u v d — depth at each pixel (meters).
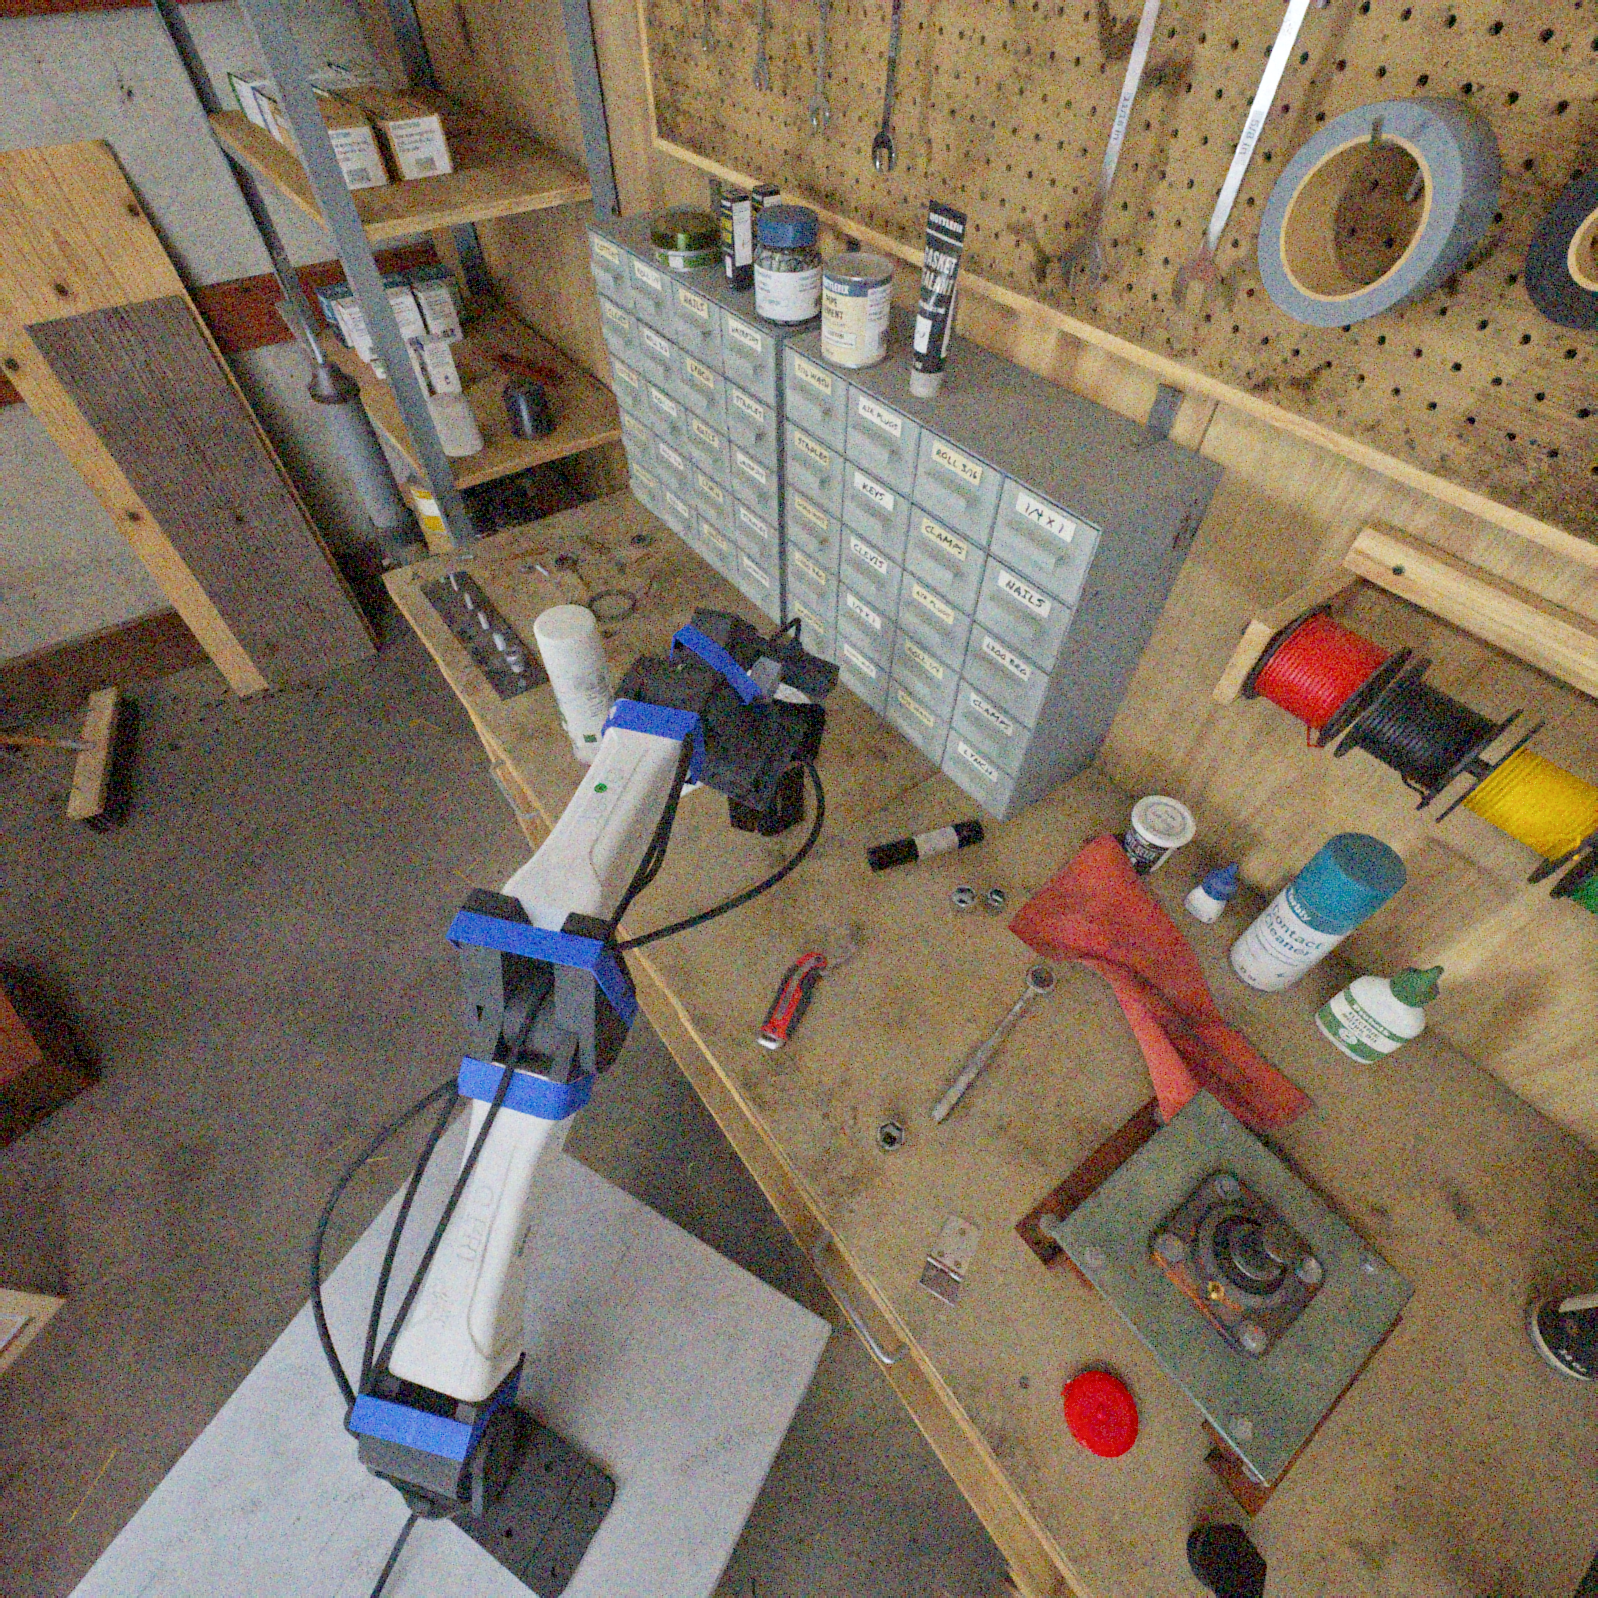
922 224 0.798
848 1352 1.358
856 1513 1.231
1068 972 0.827
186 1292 1.400
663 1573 0.546
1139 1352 0.625
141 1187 1.503
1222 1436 0.549
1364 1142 0.725
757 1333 0.632
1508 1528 0.564
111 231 1.720
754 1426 0.596
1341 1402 0.607
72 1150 1.542
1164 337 0.659
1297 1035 0.788
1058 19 0.610
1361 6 0.476
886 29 0.729
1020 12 0.629
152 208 1.763
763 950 0.838
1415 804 0.702
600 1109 1.604
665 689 0.607
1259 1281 0.573
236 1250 1.441
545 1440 0.582
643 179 1.191
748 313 0.885
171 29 1.383
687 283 0.937
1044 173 0.675
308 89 0.983
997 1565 1.197
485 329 1.792
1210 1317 0.581
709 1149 1.559
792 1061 0.765
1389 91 0.482
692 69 0.957
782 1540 1.211
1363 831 0.755
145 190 1.739
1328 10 0.487
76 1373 1.326
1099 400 0.763
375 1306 0.485
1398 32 0.467
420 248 2.066
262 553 2.143
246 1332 1.365
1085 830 0.941
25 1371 1.327
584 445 1.499
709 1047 0.773
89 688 2.262
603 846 0.517
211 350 1.907
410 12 1.527
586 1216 0.682
